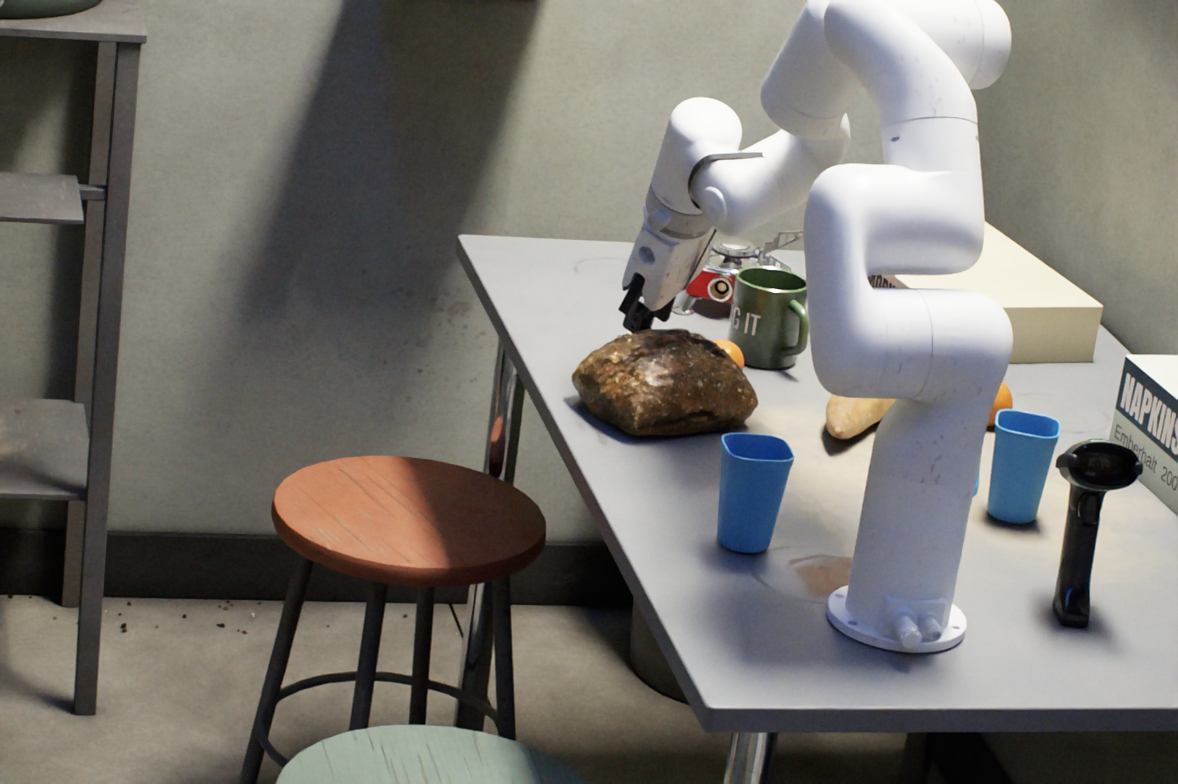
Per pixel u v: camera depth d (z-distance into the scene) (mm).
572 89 3971
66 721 3734
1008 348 2479
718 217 2879
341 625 4104
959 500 2516
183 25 3814
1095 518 2629
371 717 3857
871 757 3931
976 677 2514
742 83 4023
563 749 3843
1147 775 3308
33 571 4048
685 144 2905
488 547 3280
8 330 3918
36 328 3926
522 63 3941
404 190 3972
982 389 2475
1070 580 2647
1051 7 3659
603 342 3187
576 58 3955
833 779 3858
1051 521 2868
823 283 2459
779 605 2603
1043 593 2701
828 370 2451
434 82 3923
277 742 3759
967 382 2469
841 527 2788
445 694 3947
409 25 3884
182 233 3923
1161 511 2930
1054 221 3631
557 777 2798
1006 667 2540
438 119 3944
